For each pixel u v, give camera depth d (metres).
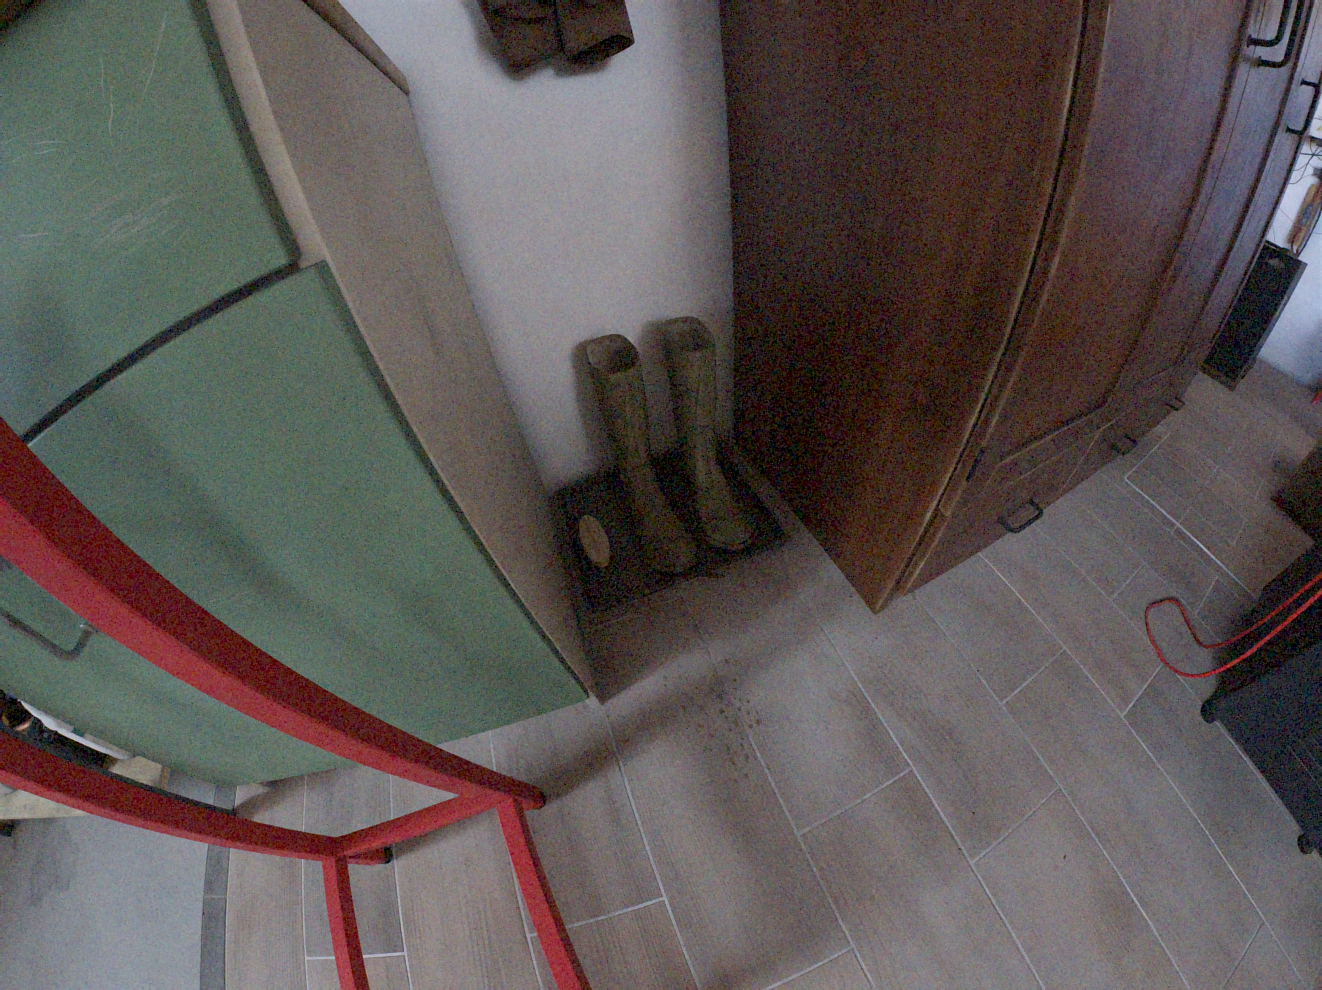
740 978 0.333
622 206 0.628
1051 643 0.564
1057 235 0.226
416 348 0.277
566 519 0.898
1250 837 0.220
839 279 0.497
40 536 0.069
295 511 0.218
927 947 0.315
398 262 0.272
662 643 0.692
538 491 0.803
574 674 0.501
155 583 0.121
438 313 0.373
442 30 0.363
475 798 0.380
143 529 0.173
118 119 0.065
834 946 0.344
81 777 0.133
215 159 0.098
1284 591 0.345
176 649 0.123
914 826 0.431
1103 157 0.179
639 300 0.754
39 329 0.087
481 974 0.344
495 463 0.462
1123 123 0.161
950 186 0.294
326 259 0.159
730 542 0.788
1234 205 0.289
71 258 0.082
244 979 0.271
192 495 0.179
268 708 0.171
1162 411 0.743
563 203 0.595
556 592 0.598
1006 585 0.663
